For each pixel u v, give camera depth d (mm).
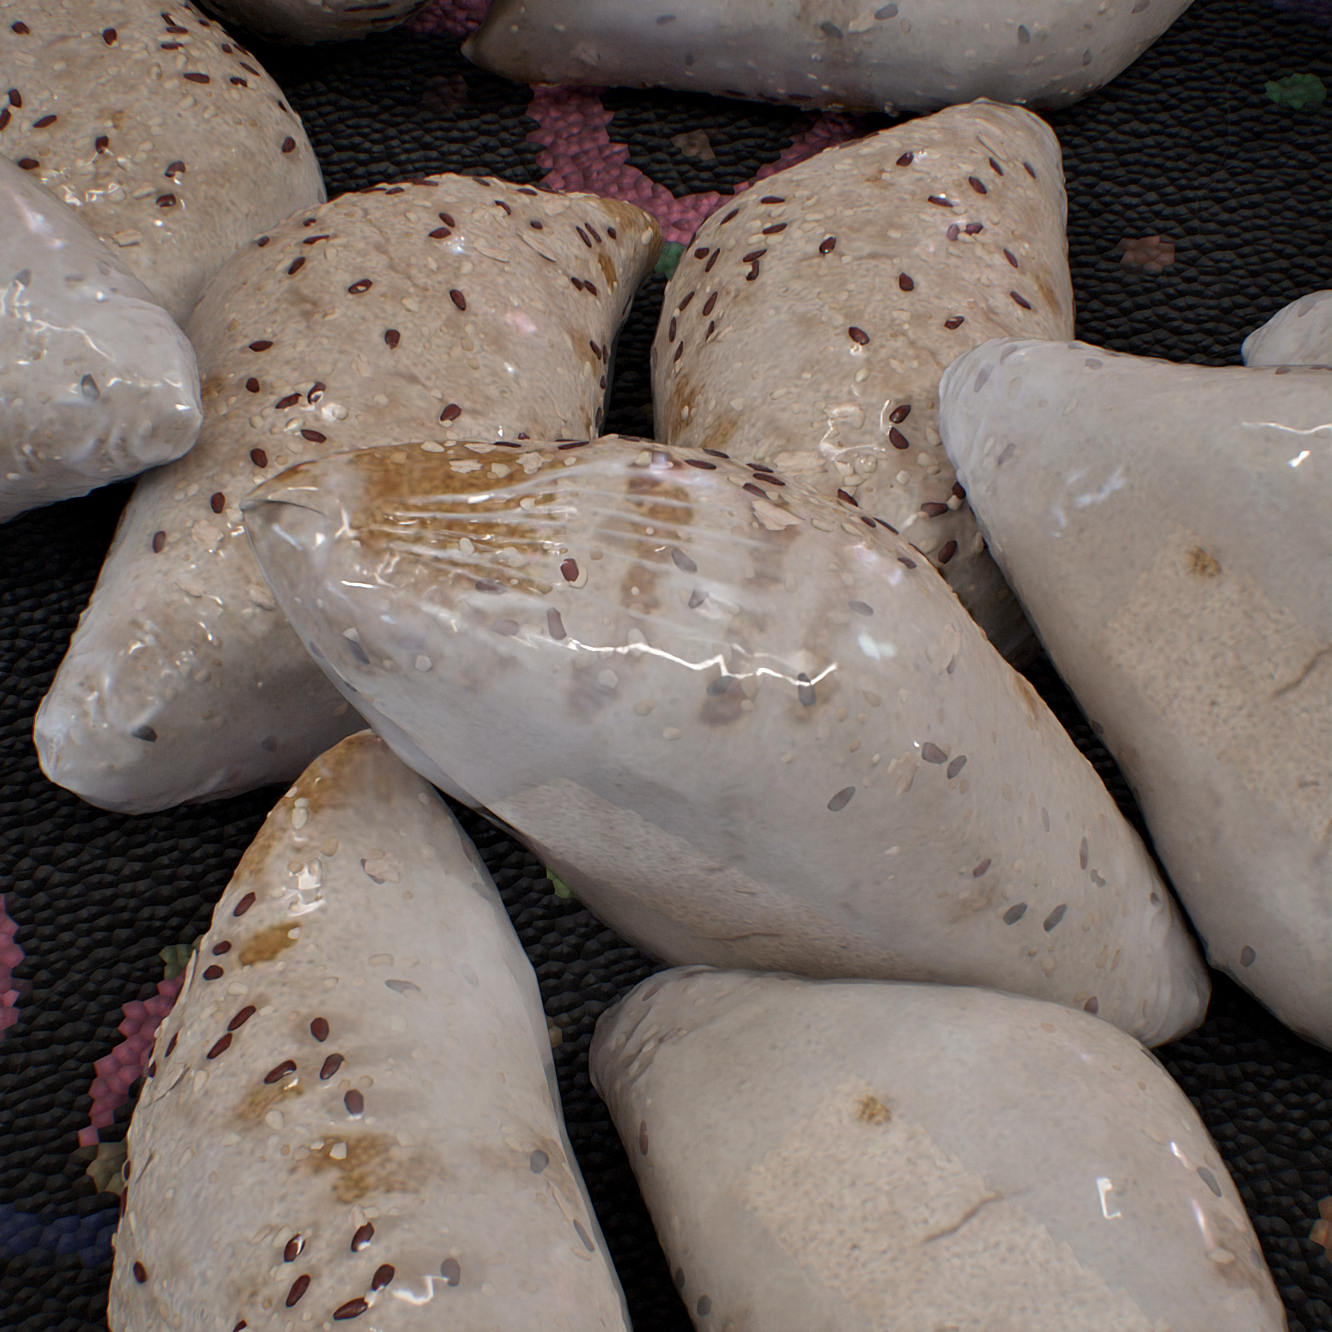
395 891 400
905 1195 385
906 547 402
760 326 482
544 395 478
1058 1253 375
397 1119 375
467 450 392
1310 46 586
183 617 445
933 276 484
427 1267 360
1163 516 427
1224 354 537
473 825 480
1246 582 422
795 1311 381
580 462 389
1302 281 547
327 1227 365
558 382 482
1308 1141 441
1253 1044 451
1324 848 421
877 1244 382
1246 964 432
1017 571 442
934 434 467
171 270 508
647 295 550
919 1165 387
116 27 528
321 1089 377
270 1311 361
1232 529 422
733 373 480
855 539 392
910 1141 389
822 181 501
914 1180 386
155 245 507
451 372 471
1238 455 421
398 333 470
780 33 549
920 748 387
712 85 567
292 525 384
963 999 402
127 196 508
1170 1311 367
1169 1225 376
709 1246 392
